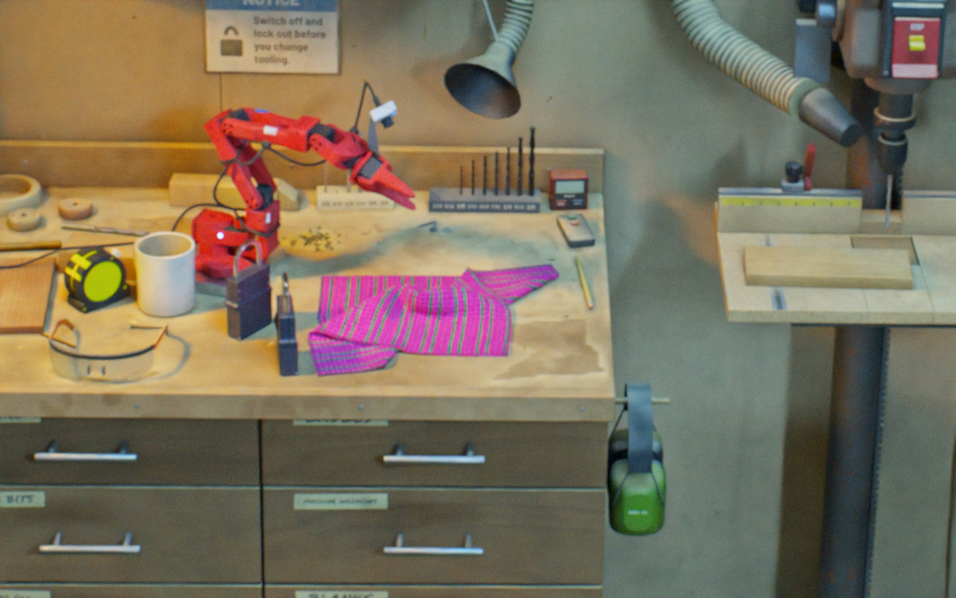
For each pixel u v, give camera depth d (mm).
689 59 4324
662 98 4347
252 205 3978
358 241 4184
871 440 4257
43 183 4315
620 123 4359
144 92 4295
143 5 4241
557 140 4364
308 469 3847
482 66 4061
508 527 3900
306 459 3841
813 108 3930
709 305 4489
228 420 3811
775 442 4592
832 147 4395
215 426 3814
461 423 3833
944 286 3850
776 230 3981
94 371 3785
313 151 4320
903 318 3780
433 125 4343
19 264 4028
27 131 4309
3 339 3857
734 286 3825
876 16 3729
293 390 3759
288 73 4292
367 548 3900
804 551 4675
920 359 4548
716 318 4499
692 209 4422
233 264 4019
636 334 4502
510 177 4355
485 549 3911
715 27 4072
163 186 4328
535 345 3904
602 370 3845
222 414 3756
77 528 3862
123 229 4168
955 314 3782
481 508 3886
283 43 4273
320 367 3815
